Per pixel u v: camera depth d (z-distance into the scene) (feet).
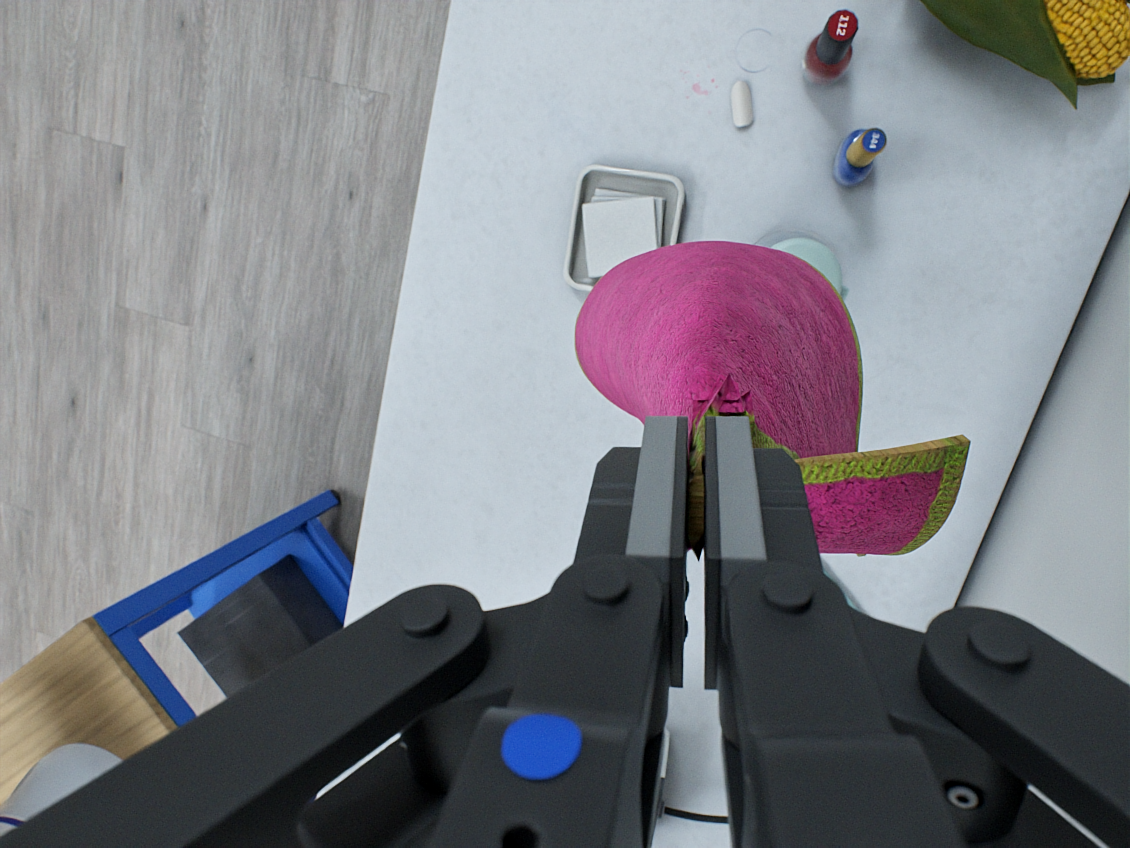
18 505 5.544
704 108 1.531
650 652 0.217
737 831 0.230
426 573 1.921
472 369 1.767
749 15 1.474
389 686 0.212
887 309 1.545
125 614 3.161
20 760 3.243
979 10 1.268
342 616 4.569
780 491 0.315
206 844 0.177
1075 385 1.451
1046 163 1.425
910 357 1.557
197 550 5.291
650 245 1.561
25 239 5.001
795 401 0.533
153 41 4.492
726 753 0.255
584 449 1.754
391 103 4.276
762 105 1.507
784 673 0.206
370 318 4.607
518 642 0.247
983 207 1.465
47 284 5.047
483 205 1.673
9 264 5.074
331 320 4.665
